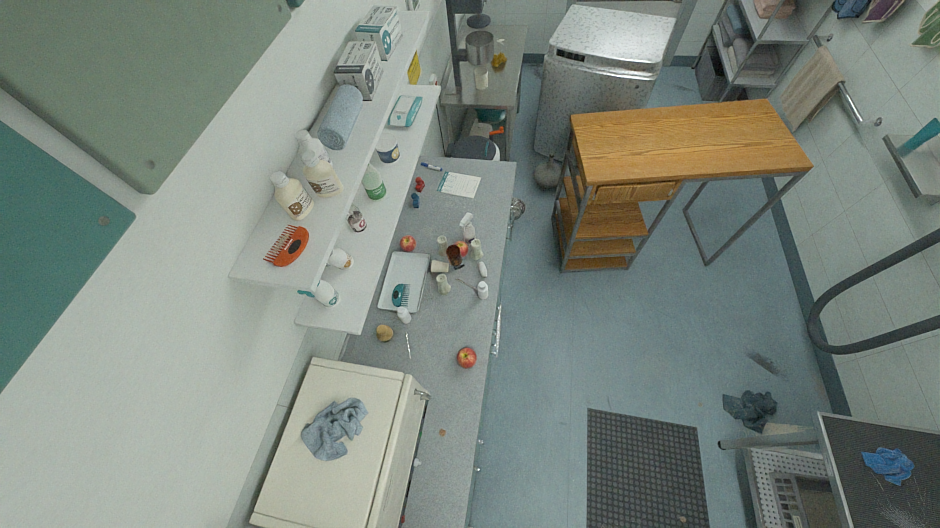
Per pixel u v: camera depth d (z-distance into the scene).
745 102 1.921
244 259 0.864
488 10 3.529
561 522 1.865
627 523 1.834
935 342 1.558
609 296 2.468
